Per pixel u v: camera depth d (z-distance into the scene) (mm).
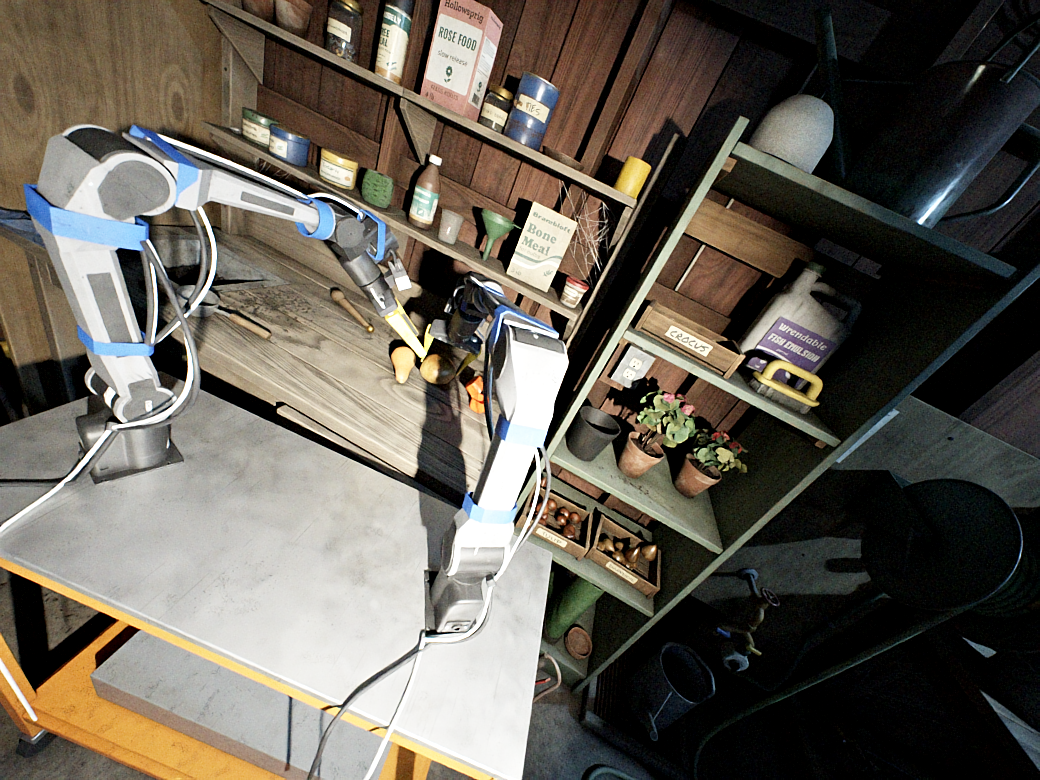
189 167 396
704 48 920
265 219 1353
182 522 511
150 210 389
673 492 1072
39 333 1119
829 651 1479
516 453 446
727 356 786
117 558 451
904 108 652
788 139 625
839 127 701
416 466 782
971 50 769
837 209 660
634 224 951
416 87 1116
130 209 376
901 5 803
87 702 759
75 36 910
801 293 858
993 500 816
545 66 1027
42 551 428
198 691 764
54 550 433
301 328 1031
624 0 931
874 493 1063
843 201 618
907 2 799
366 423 827
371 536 606
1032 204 858
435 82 940
